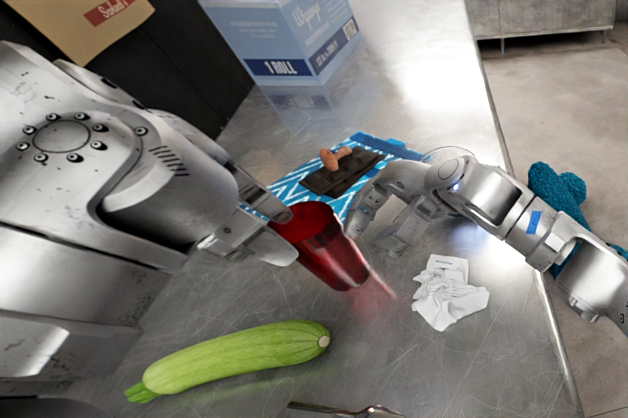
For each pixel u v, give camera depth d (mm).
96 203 123
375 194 369
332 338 383
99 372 131
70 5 489
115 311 131
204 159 154
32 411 123
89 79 141
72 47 483
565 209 1251
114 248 126
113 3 545
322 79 779
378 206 380
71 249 118
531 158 2134
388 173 351
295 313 403
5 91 123
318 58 766
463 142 643
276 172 572
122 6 558
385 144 628
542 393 350
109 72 537
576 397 354
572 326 1388
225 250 296
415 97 754
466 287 418
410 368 363
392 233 354
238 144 622
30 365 111
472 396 346
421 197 349
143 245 134
